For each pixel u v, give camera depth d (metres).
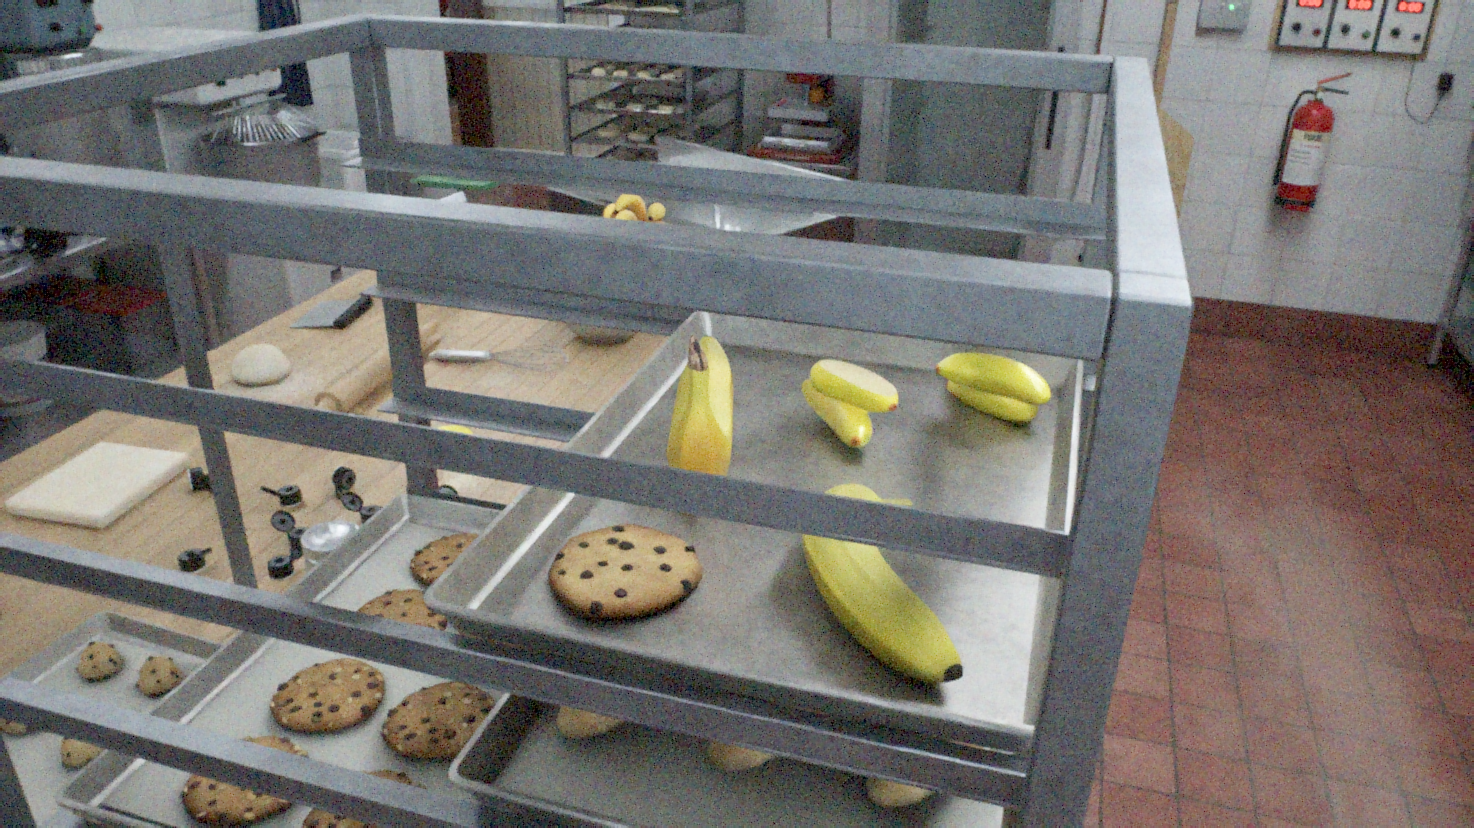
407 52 5.268
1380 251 4.376
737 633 0.594
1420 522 3.350
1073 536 0.394
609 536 0.659
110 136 3.559
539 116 6.949
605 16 6.547
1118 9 4.287
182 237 0.456
